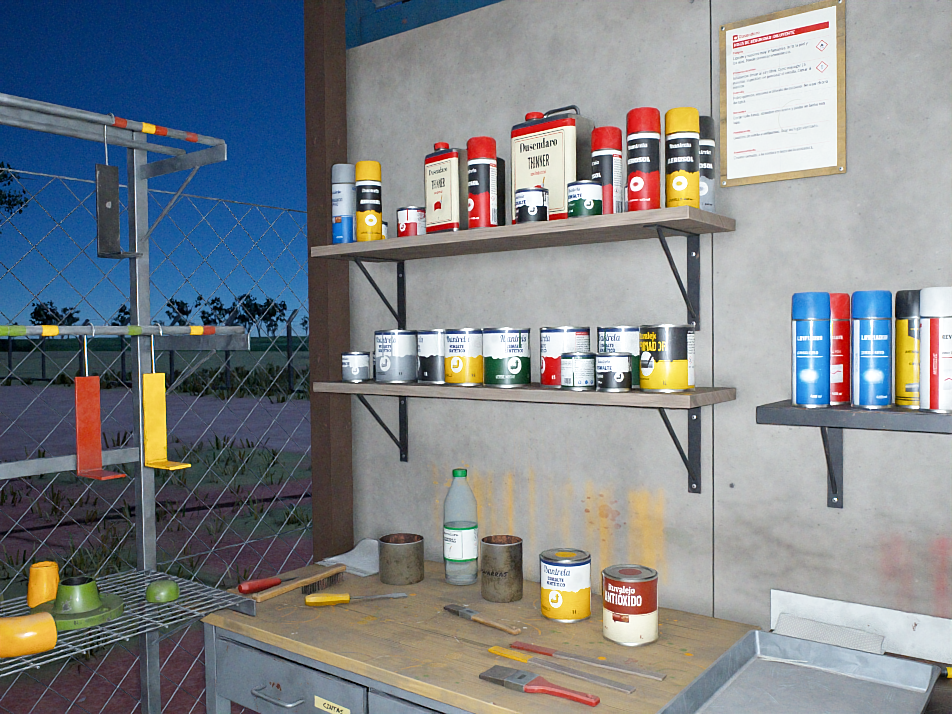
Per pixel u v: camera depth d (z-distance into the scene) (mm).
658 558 1792
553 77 1915
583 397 1618
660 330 1572
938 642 1462
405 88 2192
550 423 1949
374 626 1691
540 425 1966
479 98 2046
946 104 1432
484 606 1809
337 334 2281
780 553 1632
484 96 2036
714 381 1704
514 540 1907
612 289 1840
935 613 1467
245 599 1544
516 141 1837
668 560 1778
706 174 1627
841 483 1555
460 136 2085
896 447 1499
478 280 2065
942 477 1455
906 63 1468
